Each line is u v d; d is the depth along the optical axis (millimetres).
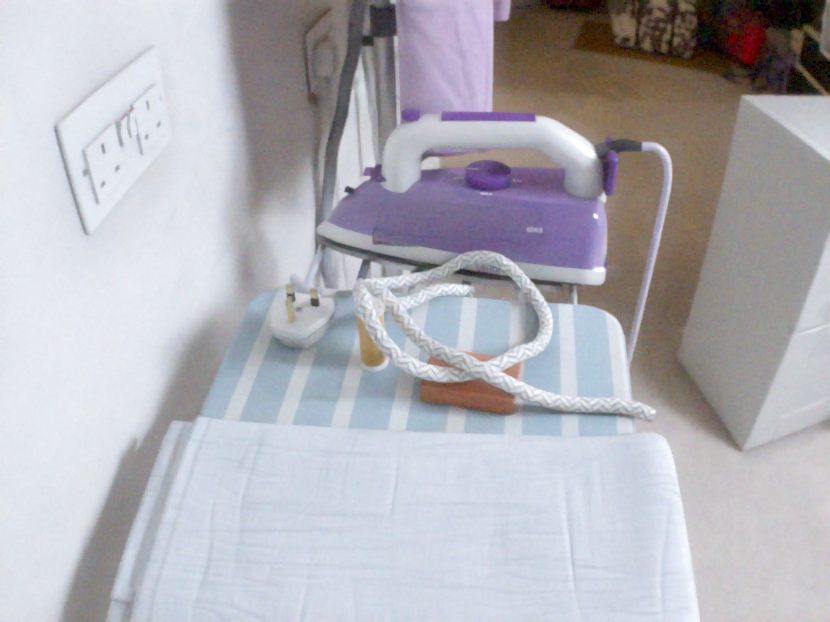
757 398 1472
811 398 1526
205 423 499
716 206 2435
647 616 373
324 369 555
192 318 631
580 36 3955
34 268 380
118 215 480
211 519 436
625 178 2579
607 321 594
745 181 1385
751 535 1385
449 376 511
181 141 572
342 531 431
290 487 458
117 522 494
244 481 461
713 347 1632
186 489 452
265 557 415
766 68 3475
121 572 402
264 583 400
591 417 512
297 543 424
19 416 370
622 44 3777
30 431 381
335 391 537
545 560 412
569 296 643
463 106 646
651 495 441
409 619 381
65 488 421
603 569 404
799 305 1279
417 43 595
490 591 396
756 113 1291
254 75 727
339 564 413
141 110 477
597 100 3171
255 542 424
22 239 364
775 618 1219
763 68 3539
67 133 390
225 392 536
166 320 576
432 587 400
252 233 778
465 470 467
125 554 413
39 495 389
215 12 600
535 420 511
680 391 1732
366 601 391
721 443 1593
